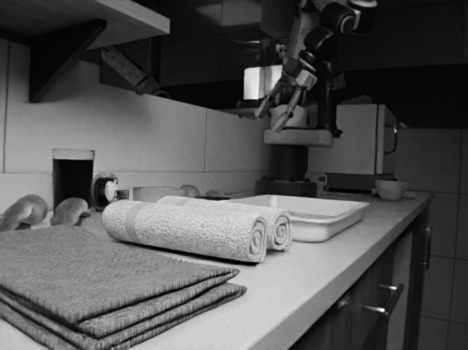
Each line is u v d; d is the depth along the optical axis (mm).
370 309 570
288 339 269
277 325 251
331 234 539
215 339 222
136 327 209
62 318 197
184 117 1060
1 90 630
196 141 1112
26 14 556
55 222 509
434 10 1758
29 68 671
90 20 582
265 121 1481
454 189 1719
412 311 1384
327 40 625
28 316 221
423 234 1602
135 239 439
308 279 349
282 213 437
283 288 321
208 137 1162
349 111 1509
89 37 590
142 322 216
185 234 395
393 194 1191
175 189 810
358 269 449
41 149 701
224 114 1232
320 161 1567
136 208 438
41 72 653
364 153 1481
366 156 1477
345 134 1517
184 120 1060
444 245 1739
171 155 1021
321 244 507
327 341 428
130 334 204
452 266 1720
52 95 714
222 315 259
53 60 634
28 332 209
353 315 533
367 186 1475
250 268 380
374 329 692
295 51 928
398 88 1850
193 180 1089
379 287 685
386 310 551
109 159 842
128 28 617
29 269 264
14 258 291
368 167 1473
